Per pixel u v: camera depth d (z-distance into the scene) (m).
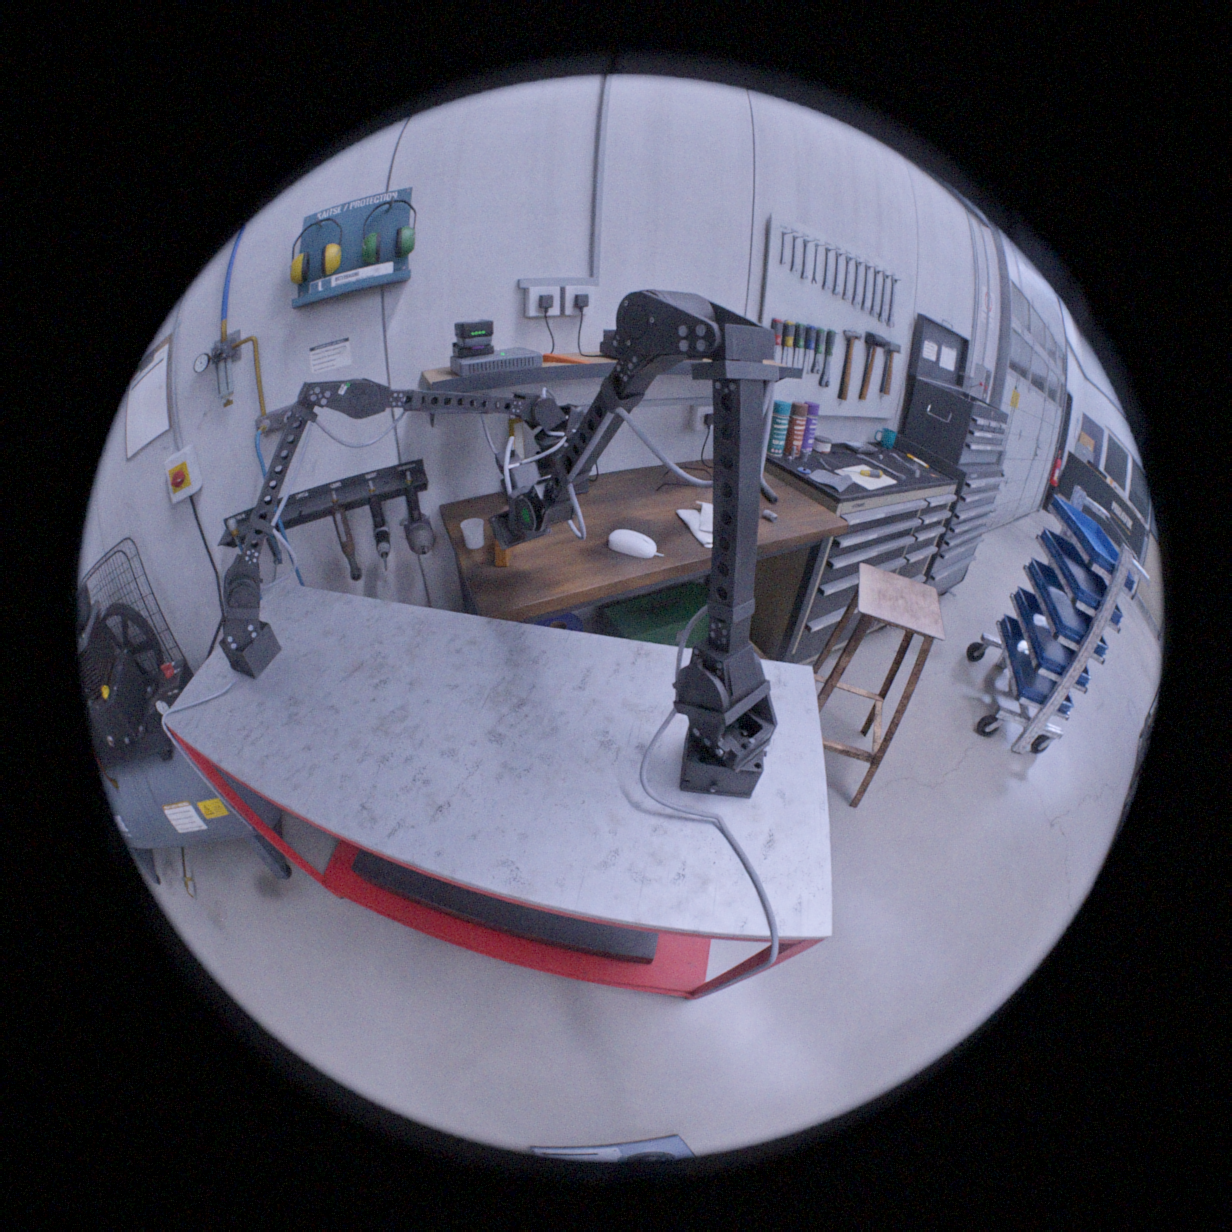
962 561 2.279
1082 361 3.723
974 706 1.890
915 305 1.603
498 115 0.577
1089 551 1.092
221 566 1.018
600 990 1.039
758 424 0.382
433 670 0.735
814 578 1.460
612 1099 0.732
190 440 0.766
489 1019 0.928
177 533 0.872
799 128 0.800
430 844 0.503
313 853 1.256
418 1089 0.644
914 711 1.882
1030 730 1.531
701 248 1.128
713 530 0.445
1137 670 2.014
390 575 1.347
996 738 1.721
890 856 1.344
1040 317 2.133
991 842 1.303
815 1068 0.753
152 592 0.835
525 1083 0.759
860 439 1.986
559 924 0.995
